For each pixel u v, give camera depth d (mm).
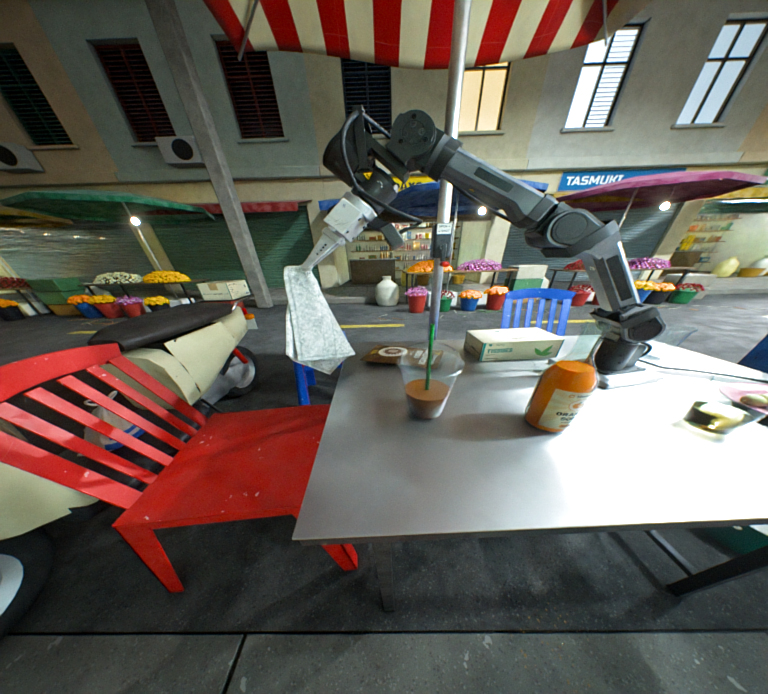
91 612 609
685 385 468
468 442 339
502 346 574
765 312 3272
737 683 485
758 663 508
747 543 667
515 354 591
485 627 567
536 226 373
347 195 363
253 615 596
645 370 503
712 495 257
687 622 567
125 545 753
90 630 579
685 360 574
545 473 288
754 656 517
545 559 691
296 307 446
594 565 674
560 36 1099
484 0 943
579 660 518
